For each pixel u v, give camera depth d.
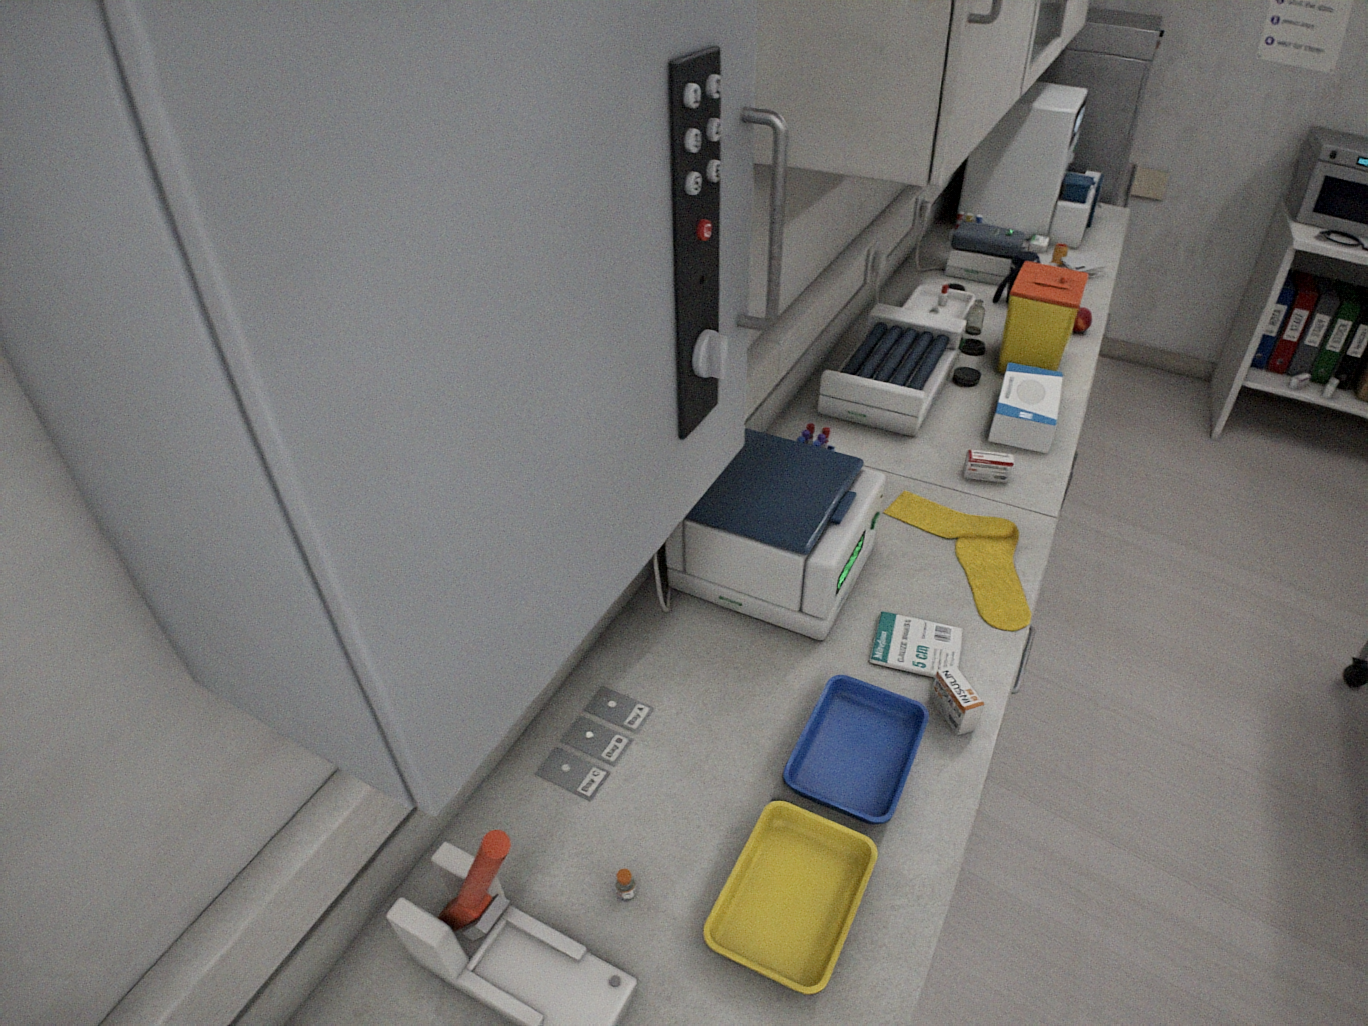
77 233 0.314
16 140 0.297
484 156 0.393
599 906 0.945
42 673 0.519
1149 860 1.873
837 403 1.727
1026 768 2.091
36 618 0.506
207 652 0.558
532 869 0.982
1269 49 2.767
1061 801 2.011
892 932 0.913
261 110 0.281
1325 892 1.770
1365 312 2.849
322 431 0.355
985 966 1.704
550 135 0.433
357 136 0.323
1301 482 3.019
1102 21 2.624
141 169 0.268
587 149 0.466
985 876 1.867
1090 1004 1.625
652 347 0.611
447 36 0.347
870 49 1.032
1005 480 1.563
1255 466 3.104
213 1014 0.685
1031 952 1.722
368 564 0.407
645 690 1.193
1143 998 1.625
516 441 0.490
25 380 0.438
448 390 0.422
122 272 0.314
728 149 0.627
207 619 0.514
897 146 1.092
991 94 1.259
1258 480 3.032
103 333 0.353
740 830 1.019
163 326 0.322
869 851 0.967
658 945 0.909
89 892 0.592
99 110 0.260
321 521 0.370
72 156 0.284
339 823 0.784
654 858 0.992
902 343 1.837
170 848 0.659
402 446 0.404
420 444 0.415
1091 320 2.021
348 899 0.879
